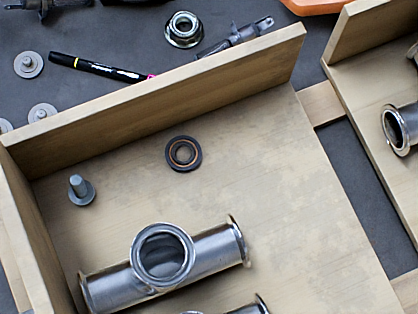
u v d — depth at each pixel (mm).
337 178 691
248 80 671
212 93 664
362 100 716
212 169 689
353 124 716
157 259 649
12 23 754
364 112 712
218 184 685
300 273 662
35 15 758
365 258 668
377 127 708
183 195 680
